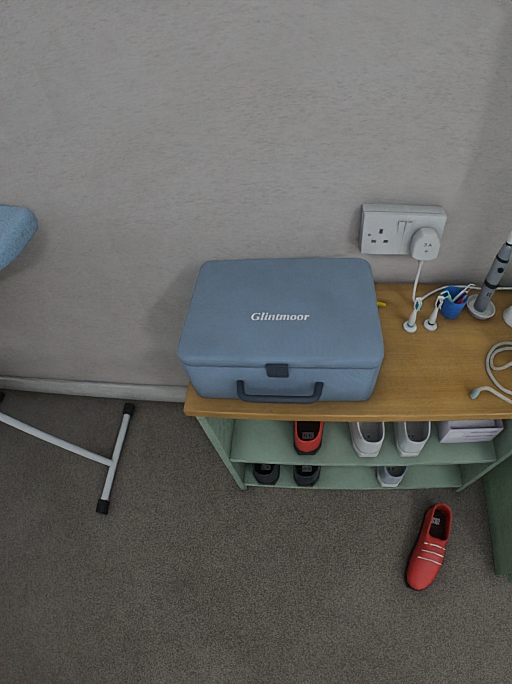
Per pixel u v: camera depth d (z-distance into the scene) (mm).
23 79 426
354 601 806
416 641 715
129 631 804
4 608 838
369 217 567
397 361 598
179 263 740
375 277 717
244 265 609
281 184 572
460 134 453
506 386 538
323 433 818
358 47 382
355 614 785
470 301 651
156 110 479
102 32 380
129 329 947
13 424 918
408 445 711
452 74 386
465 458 728
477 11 311
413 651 701
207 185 585
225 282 589
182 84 445
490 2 298
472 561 812
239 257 713
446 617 737
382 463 754
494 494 861
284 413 568
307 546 915
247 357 494
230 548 934
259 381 535
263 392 562
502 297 655
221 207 620
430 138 469
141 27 377
